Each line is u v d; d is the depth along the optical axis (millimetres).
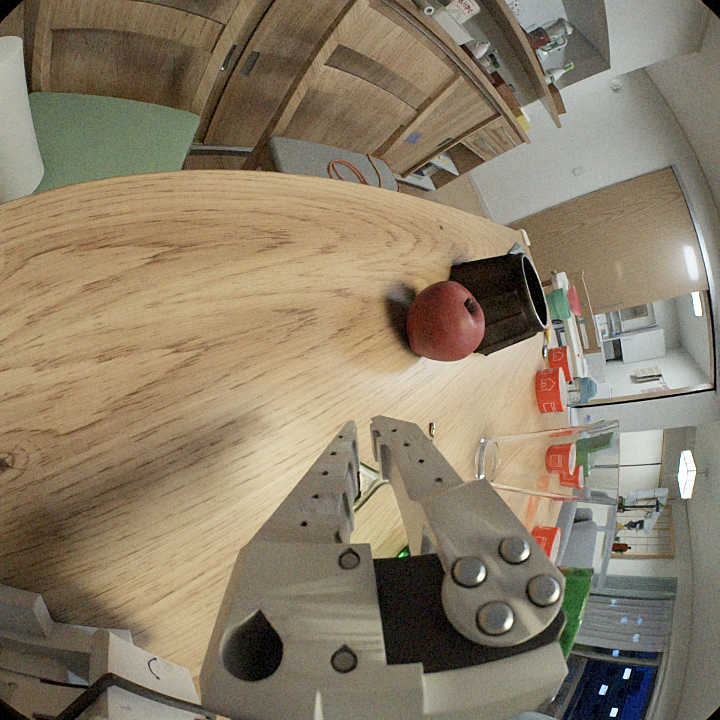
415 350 234
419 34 462
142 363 113
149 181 117
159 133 320
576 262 2093
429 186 1680
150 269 119
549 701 284
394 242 257
